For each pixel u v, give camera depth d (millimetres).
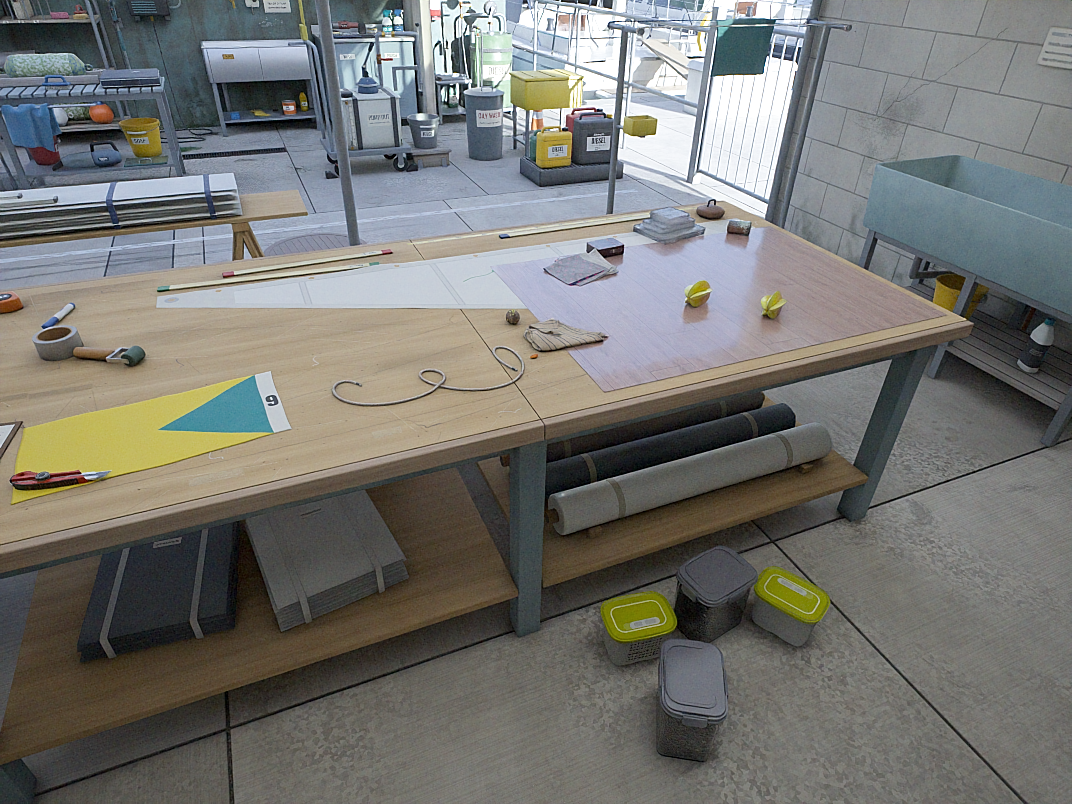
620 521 2054
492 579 1854
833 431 2834
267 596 1788
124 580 1731
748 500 2147
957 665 1911
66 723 1488
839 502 2411
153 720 1720
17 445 1366
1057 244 2557
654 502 2037
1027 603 2101
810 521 2381
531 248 2321
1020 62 3134
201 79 6851
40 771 1609
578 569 1892
